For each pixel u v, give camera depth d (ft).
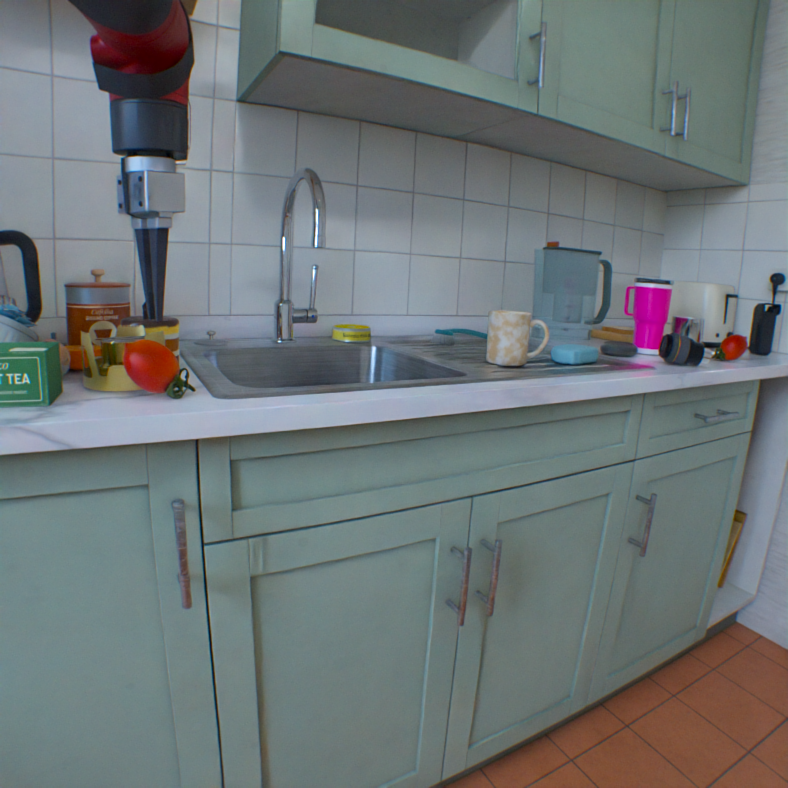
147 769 2.110
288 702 2.402
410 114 3.745
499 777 3.479
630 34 3.853
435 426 2.474
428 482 2.516
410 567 2.597
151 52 1.543
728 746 3.733
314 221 2.955
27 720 1.835
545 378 2.813
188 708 2.126
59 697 1.878
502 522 2.846
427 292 4.520
